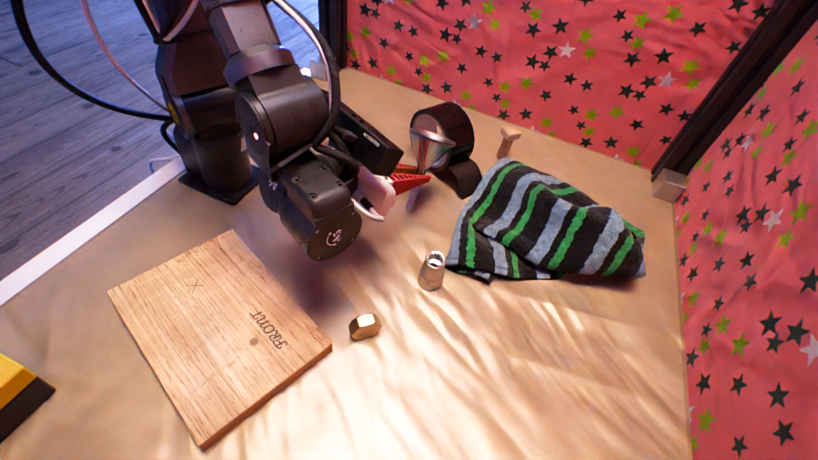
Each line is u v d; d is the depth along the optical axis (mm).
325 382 405
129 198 533
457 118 589
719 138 610
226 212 535
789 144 447
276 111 304
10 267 1223
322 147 341
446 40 720
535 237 534
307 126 322
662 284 551
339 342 435
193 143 500
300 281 479
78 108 1759
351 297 474
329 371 413
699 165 640
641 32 598
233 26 296
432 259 485
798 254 373
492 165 679
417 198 601
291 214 345
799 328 341
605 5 594
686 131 638
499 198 584
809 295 344
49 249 467
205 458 349
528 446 390
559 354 460
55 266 451
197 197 546
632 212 644
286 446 363
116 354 397
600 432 407
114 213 514
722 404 392
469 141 601
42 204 1394
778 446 317
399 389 410
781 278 382
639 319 507
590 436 403
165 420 364
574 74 674
